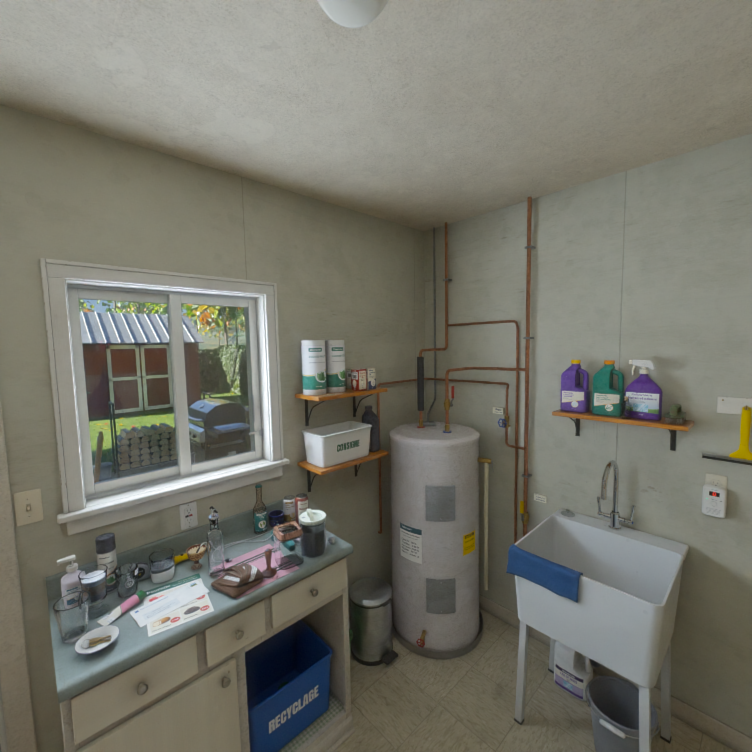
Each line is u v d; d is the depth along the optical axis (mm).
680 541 1708
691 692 1719
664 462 1730
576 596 1472
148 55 1008
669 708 1644
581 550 1889
